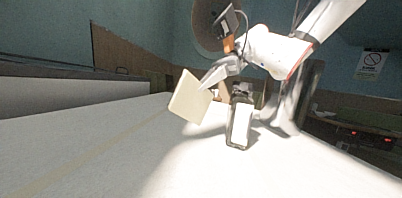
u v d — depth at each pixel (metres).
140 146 0.225
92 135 0.235
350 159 0.358
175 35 2.508
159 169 0.179
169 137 0.276
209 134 0.332
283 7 2.118
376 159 1.428
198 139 0.291
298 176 0.228
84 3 0.829
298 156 0.307
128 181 0.153
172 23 2.385
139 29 1.397
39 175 0.148
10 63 0.282
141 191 0.143
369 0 1.617
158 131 0.295
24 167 0.156
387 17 1.621
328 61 2.169
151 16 1.615
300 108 0.437
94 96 0.456
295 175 0.229
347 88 2.204
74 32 0.790
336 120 1.293
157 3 1.735
